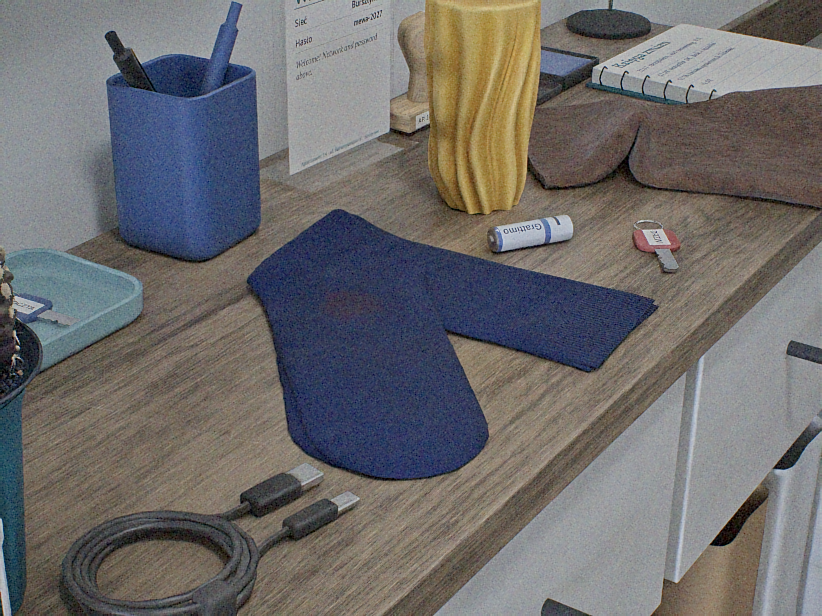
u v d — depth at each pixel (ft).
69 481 2.017
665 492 2.674
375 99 3.119
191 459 2.070
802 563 4.270
